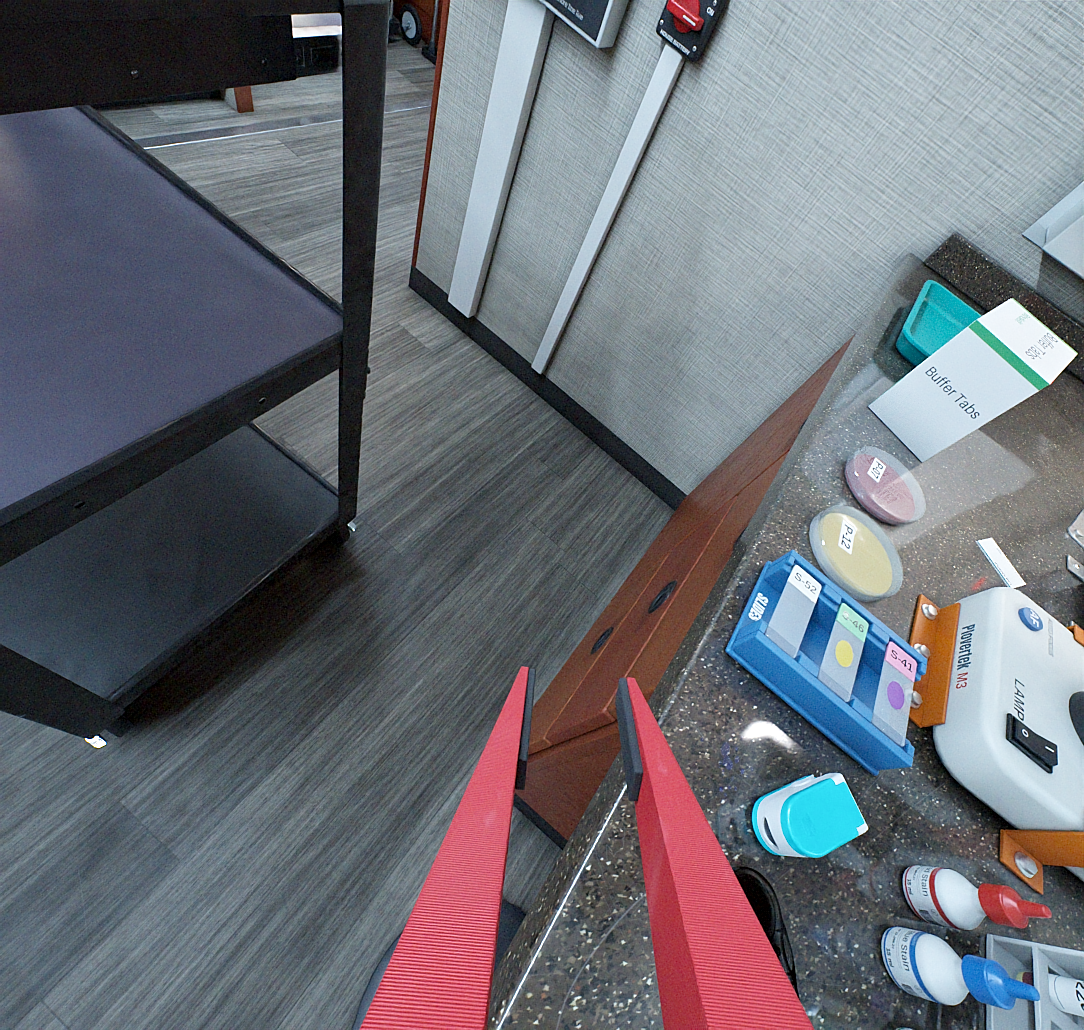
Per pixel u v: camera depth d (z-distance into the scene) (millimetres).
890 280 886
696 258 1175
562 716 767
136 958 811
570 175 1223
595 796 322
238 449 1059
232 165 1737
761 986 64
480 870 75
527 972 244
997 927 342
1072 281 868
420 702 1130
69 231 618
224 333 625
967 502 591
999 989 260
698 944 68
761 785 332
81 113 714
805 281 1079
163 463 551
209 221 703
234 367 608
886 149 895
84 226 629
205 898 866
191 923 847
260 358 626
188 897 860
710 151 1038
